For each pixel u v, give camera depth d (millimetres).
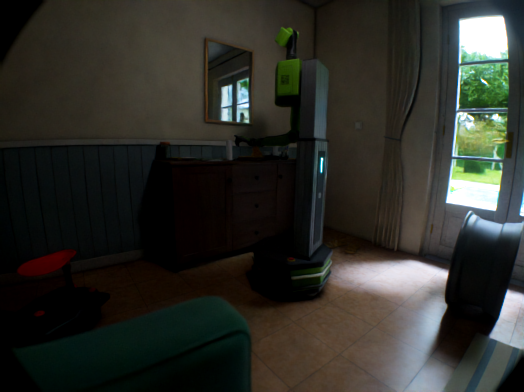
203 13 2036
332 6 2602
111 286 1626
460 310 1407
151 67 1876
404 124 2202
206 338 423
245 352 466
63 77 1537
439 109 2040
